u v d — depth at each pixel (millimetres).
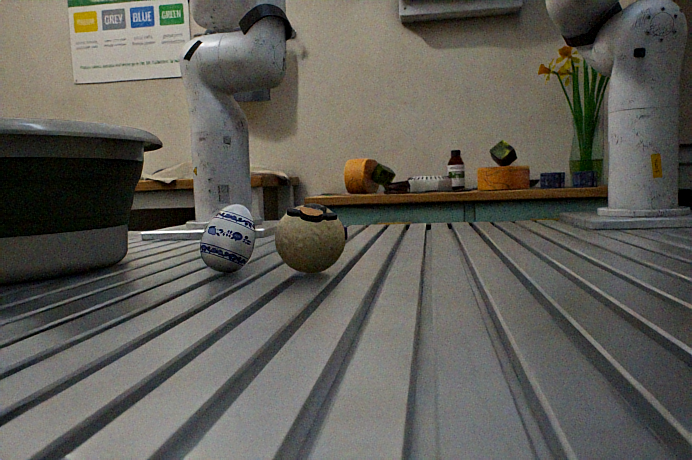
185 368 248
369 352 261
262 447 170
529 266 491
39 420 197
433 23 1736
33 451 173
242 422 189
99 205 545
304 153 1831
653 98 807
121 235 597
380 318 325
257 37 868
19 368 266
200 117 909
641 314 311
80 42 1901
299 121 1824
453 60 1738
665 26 789
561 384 212
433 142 1769
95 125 503
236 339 292
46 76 1935
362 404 200
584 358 241
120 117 1910
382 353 259
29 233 494
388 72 1769
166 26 1853
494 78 1725
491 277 444
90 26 1891
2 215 476
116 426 189
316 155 1826
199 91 905
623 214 827
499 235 762
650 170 817
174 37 1853
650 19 790
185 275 533
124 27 1874
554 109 1709
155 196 1494
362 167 1585
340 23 1776
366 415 191
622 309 334
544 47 1696
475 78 1733
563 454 165
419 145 1776
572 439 168
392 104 1776
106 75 1899
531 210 1421
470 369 232
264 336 295
